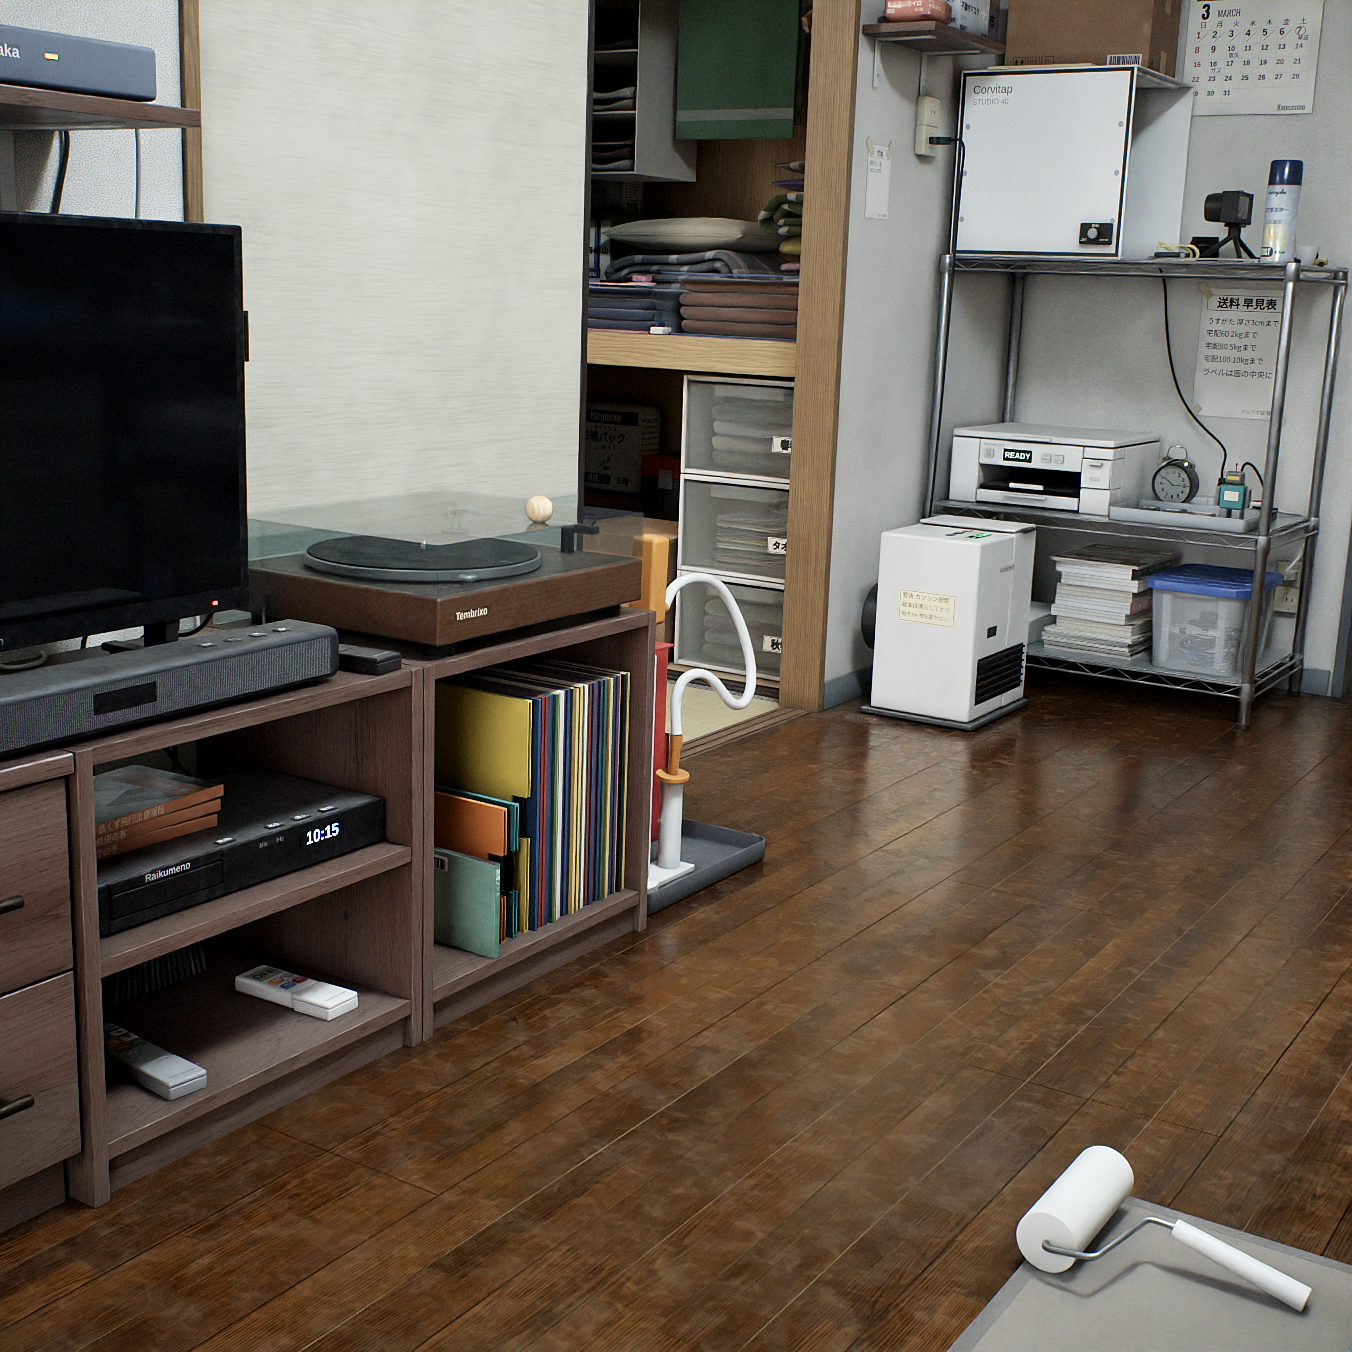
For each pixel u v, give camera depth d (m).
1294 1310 1.588
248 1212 1.701
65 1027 1.643
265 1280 1.587
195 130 2.144
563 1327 1.532
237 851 1.843
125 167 2.076
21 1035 1.601
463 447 2.702
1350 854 2.936
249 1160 1.800
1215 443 4.172
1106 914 2.609
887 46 3.622
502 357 2.749
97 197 2.049
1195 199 4.104
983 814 3.088
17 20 1.927
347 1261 1.623
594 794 2.374
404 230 2.521
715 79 4.317
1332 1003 2.306
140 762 2.230
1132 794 3.247
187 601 1.953
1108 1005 2.273
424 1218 1.701
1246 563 4.179
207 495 1.955
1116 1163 1.733
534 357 2.818
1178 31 3.990
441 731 2.308
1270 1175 1.844
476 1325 1.531
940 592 3.647
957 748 3.530
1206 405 4.166
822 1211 1.740
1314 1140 1.925
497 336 2.732
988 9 3.710
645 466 4.710
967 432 4.063
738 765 3.348
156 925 1.754
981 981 2.337
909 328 3.902
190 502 1.935
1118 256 3.764
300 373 2.390
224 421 1.960
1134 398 4.261
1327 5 3.880
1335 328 3.927
